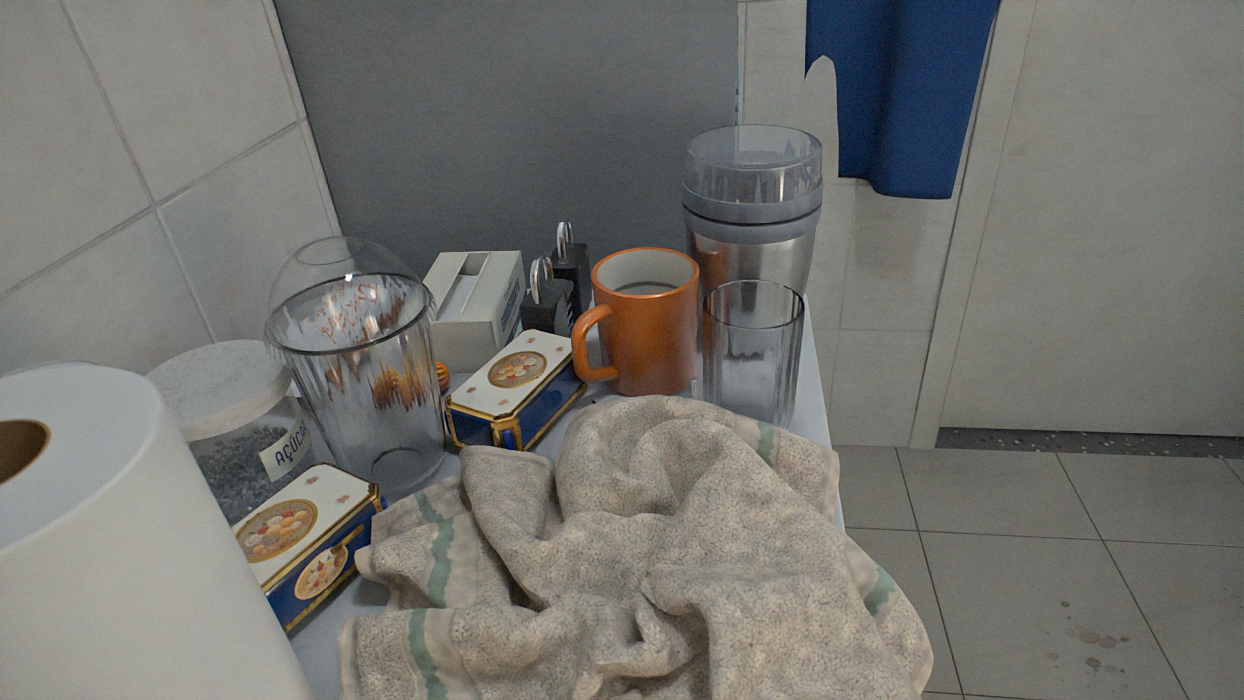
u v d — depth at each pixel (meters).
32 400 0.244
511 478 0.446
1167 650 1.167
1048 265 1.396
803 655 0.342
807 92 1.206
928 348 1.446
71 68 0.440
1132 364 1.495
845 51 1.164
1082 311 1.442
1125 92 1.214
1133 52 1.179
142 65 0.492
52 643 0.204
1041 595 1.264
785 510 0.394
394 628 0.359
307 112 0.680
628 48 0.617
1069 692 1.117
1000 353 1.515
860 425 1.576
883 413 1.552
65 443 0.224
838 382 1.520
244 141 0.597
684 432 0.426
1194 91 1.201
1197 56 1.172
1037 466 1.528
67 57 0.437
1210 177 1.274
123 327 0.481
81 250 0.450
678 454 0.427
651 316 0.510
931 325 1.421
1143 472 1.499
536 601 0.372
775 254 0.528
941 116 1.099
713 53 0.611
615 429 0.461
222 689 0.257
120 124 0.476
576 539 0.385
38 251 0.421
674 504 0.434
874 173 1.205
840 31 1.148
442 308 0.627
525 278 0.753
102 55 0.461
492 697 0.353
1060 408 1.573
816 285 1.401
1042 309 1.449
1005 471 1.521
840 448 1.604
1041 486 1.480
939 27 1.040
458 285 0.662
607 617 0.342
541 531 0.431
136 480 0.216
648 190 0.685
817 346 1.477
